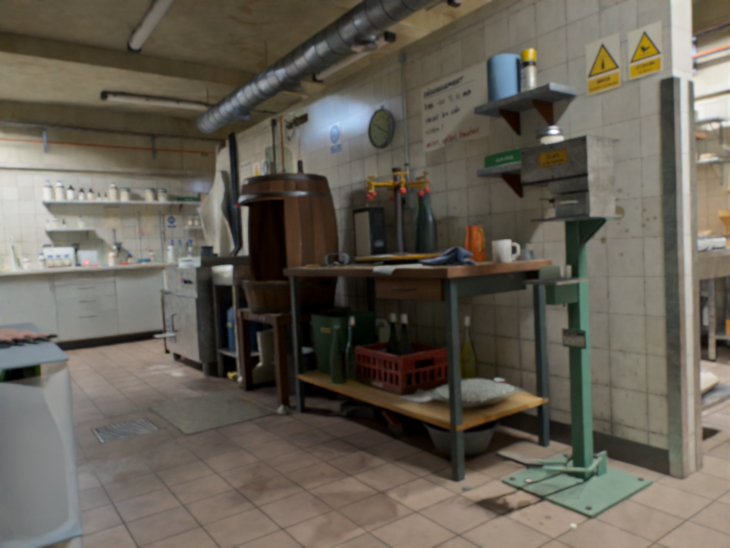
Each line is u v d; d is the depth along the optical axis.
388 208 3.391
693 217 2.071
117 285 6.169
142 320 6.329
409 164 3.202
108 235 6.698
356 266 2.833
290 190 3.320
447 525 1.793
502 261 2.303
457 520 1.823
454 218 2.931
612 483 2.011
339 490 2.097
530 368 2.588
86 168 6.515
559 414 2.473
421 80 3.071
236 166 5.229
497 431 2.676
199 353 4.220
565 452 2.366
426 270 2.140
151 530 1.857
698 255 2.154
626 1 2.102
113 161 6.728
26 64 5.036
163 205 7.078
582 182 1.761
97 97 6.133
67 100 6.189
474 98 2.758
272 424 2.962
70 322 5.896
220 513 1.956
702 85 4.448
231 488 2.164
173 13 4.146
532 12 2.449
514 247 2.617
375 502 1.983
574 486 2.001
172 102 6.314
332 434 2.751
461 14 4.414
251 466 2.382
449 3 4.017
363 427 2.836
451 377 2.111
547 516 1.818
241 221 5.268
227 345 4.348
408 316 3.302
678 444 2.048
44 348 1.041
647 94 2.061
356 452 2.487
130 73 4.951
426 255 2.560
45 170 6.305
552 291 1.945
